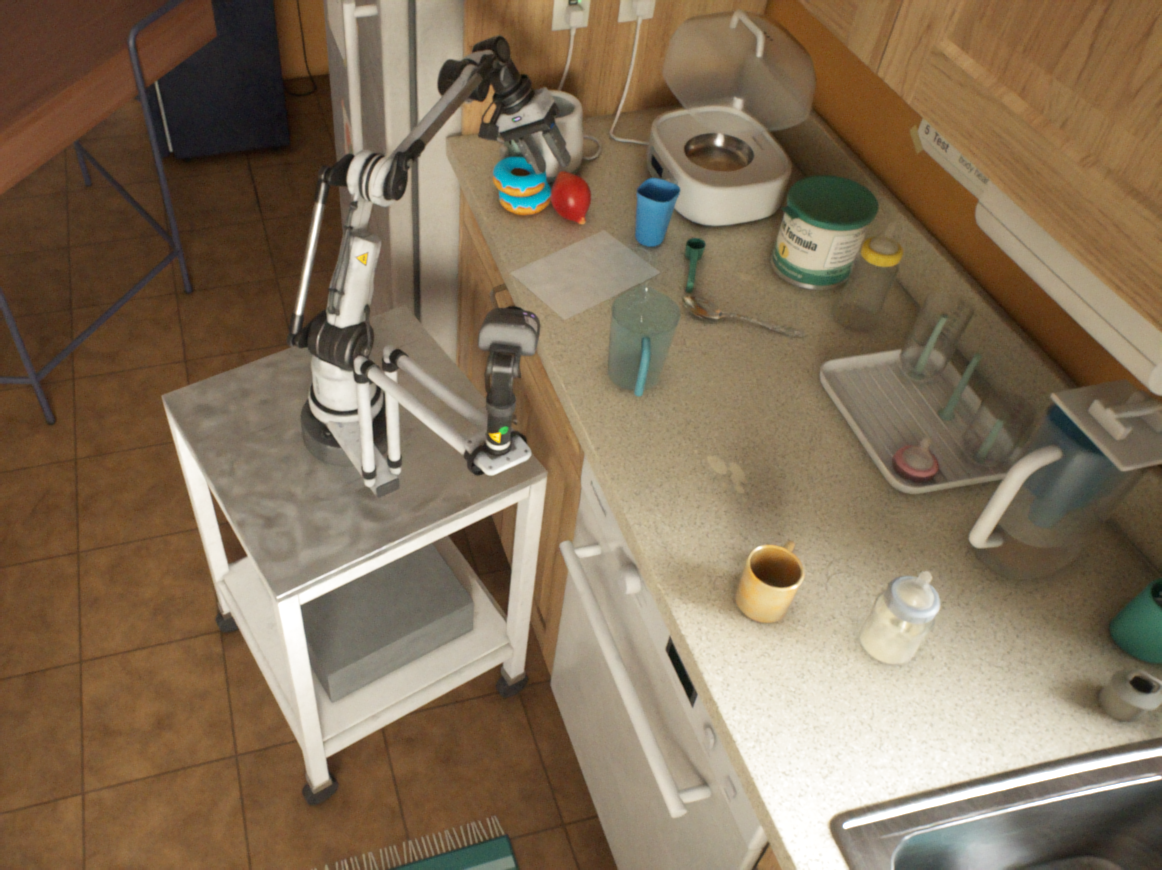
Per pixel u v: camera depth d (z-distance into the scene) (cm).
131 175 354.1
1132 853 127.3
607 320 167.5
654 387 157.2
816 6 131.7
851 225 162.7
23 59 253.5
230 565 219.1
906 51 117.0
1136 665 126.2
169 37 269.9
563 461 176.8
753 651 126.6
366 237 153.6
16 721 219.1
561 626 194.5
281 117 354.3
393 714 198.1
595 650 175.3
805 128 192.0
